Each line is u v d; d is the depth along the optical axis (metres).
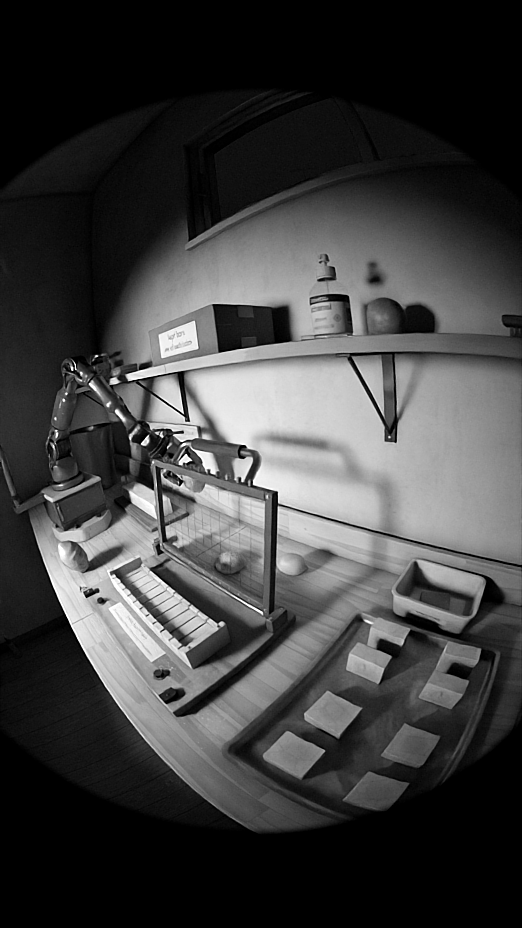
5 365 1.133
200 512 1.047
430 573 0.540
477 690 0.280
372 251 0.458
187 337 0.602
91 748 0.713
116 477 1.434
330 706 0.325
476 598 0.431
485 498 0.460
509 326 0.269
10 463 1.237
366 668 0.374
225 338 0.560
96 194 1.128
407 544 0.581
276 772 0.244
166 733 0.313
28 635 1.295
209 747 0.292
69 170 0.808
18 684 0.946
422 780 0.167
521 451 0.387
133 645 0.475
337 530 0.706
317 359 0.635
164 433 0.887
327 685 0.386
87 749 0.700
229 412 0.887
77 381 0.748
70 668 1.168
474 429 0.446
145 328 1.081
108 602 0.594
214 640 0.454
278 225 0.565
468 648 0.325
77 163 0.777
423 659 0.385
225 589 0.596
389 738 0.262
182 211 0.744
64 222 1.115
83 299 1.375
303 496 0.789
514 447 0.396
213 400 0.921
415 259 0.410
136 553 0.828
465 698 0.277
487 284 0.338
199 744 0.297
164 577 0.683
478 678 0.301
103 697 1.026
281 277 0.618
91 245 1.291
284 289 0.626
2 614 1.178
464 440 0.466
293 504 0.823
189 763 0.261
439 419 0.491
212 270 0.751
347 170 0.383
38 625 1.360
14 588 1.258
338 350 0.367
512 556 0.432
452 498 0.511
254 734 0.312
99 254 1.234
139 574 0.660
